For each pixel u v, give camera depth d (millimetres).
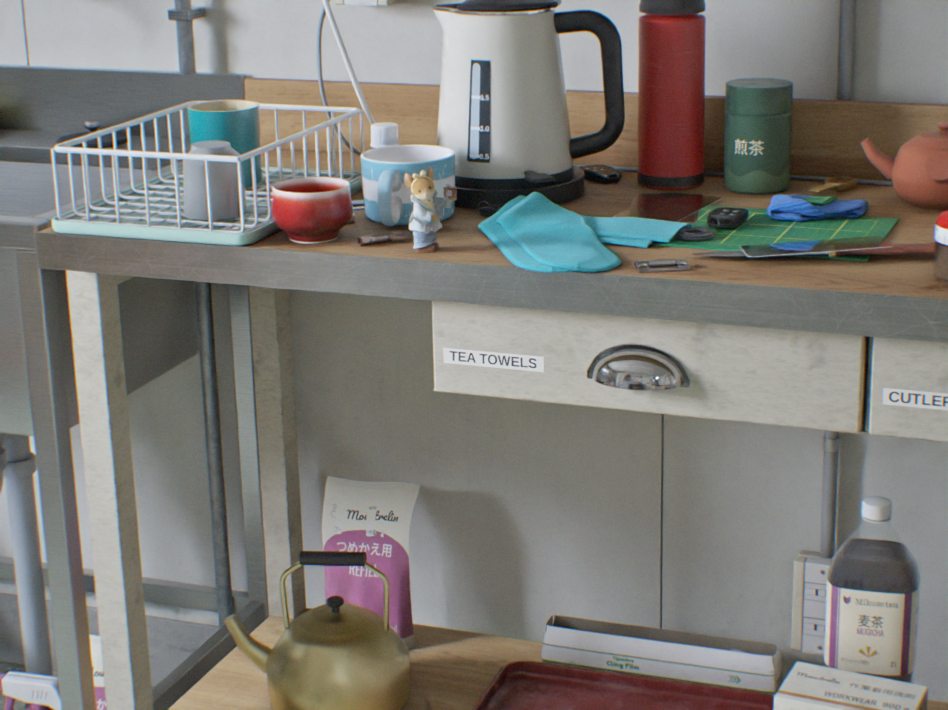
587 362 1762
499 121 1958
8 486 2486
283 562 2466
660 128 2029
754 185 2016
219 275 1851
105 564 2052
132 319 2193
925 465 2200
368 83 2269
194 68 2359
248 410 2481
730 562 2329
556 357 1772
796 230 1845
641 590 2386
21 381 2045
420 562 2494
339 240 1854
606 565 2394
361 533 2371
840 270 1700
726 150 2034
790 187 2054
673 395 1741
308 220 1819
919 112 2037
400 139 2270
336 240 1854
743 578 2329
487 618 2482
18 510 2491
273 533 2458
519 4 1943
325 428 2486
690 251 1781
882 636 2050
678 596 2369
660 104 2021
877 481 2228
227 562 2565
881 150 2064
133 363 2204
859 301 1624
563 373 1775
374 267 1786
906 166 1920
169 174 2132
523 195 1966
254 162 1844
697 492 2317
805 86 2120
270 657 2226
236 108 2079
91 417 2000
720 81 2153
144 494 2626
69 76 2449
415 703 2250
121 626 2070
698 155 2049
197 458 2575
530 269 1718
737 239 1814
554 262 1720
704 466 2303
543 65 1964
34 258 1963
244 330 2446
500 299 1748
